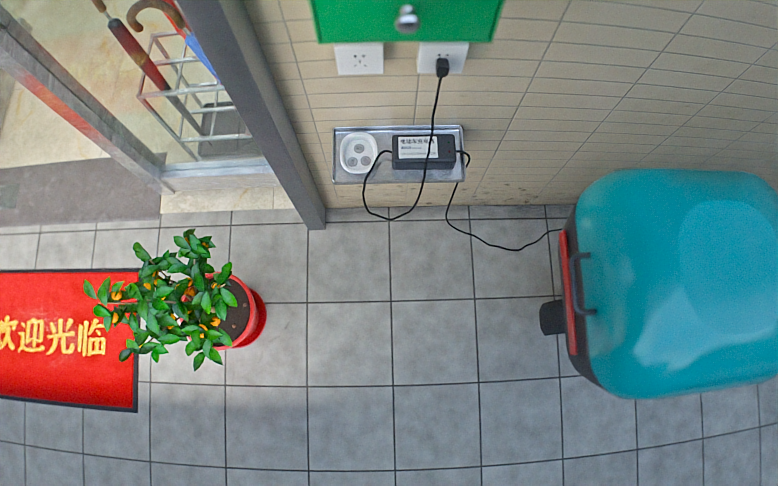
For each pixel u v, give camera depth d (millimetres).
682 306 563
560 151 1259
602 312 647
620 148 1230
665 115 1033
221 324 1424
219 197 1734
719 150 1212
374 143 1102
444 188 1546
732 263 574
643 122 1075
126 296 1057
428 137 1071
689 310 560
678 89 915
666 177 624
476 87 948
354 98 986
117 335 1599
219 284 1094
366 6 570
